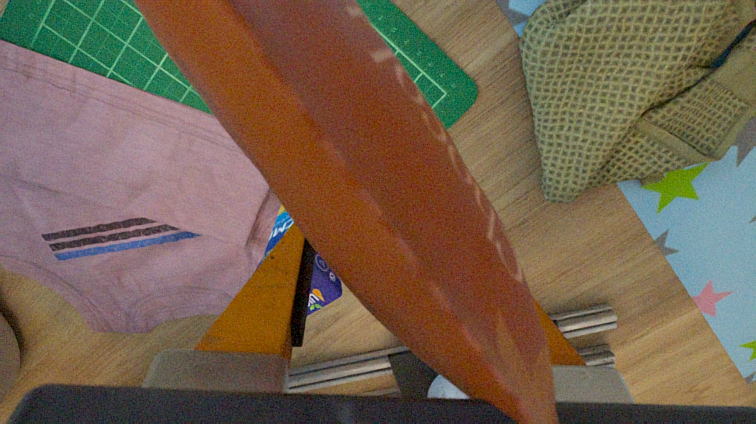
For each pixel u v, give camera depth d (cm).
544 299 50.0
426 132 5.1
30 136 36.9
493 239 5.3
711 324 53.5
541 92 35.6
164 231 42.7
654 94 34.0
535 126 38.1
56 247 43.0
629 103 34.6
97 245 43.1
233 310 8.1
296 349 52.0
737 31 34.2
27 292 45.8
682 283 49.8
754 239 47.1
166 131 37.4
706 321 53.3
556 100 35.9
